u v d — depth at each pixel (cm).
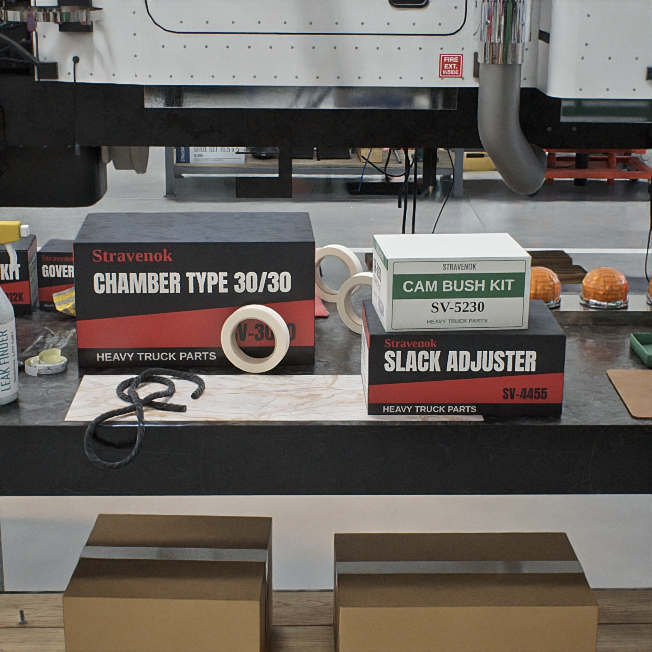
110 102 532.9
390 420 205.6
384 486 207.0
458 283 203.9
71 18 449.6
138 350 228.0
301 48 483.2
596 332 250.8
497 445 205.7
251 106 490.4
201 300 226.2
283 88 488.9
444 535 266.0
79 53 487.1
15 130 534.9
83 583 236.8
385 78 487.2
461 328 206.0
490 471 206.9
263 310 223.0
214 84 485.9
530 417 207.6
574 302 259.9
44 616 273.8
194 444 204.0
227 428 203.1
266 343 229.1
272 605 269.4
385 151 908.7
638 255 718.6
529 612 239.5
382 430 204.4
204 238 225.9
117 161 565.6
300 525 395.1
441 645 240.8
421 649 240.9
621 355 237.7
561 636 241.1
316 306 262.4
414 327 205.2
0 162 539.9
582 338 247.1
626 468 207.4
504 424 204.6
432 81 488.1
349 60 485.0
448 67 486.7
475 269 203.5
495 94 458.5
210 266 224.6
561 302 258.5
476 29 455.3
